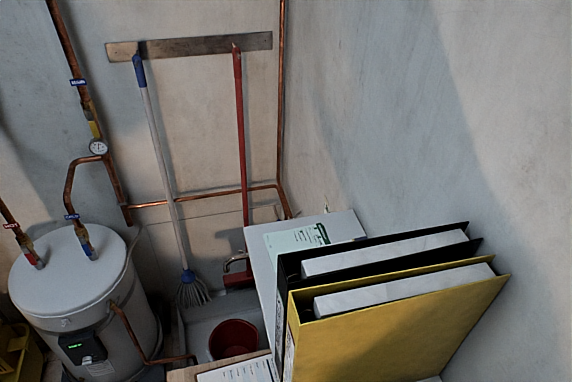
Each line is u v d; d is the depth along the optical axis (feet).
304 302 1.552
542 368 1.495
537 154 1.373
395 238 1.710
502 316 1.666
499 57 1.473
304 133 4.237
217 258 6.654
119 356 5.360
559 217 1.325
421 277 1.571
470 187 1.742
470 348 1.919
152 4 3.815
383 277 1.553
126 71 4.189
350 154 3.052
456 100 1.747
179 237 5.694
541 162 1.362
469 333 1.909
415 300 1.487
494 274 1.590
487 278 1.575
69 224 5.406
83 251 4.893
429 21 1.850
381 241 1.701
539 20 1.288
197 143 5.017
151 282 6.682
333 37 3.033
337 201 3.517
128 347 5.400
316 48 3.452
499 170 1.558
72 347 4.707
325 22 3.150
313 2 3.352
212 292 7.278
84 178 4.964
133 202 5.415
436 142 1.938
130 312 5.144
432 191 2.036
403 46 2.098
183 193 5.522
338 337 1.528
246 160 5.394
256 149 5.308
